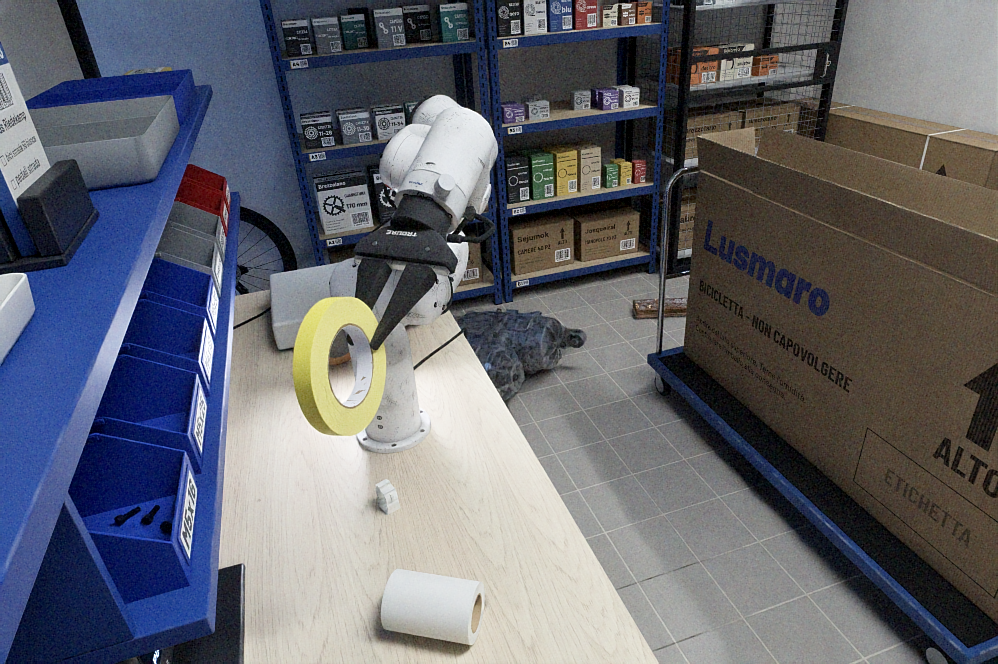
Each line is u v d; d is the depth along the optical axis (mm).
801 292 1936
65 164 564
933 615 1574
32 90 1017
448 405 1180
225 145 3171
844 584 1862
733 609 1812
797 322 1978
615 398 2712
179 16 2883
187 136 916
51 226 495
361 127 2940
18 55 991
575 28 3055
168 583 511
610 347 3069
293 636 784
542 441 2496
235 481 1034
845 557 1943
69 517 421
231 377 1307
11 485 282
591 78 3608
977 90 3138
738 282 2218
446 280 974
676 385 2505
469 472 1020
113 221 597
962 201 1668
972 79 3150
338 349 1276
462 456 1055
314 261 3567
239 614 801
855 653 1679
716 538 2035
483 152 745
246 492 1010
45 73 1091
